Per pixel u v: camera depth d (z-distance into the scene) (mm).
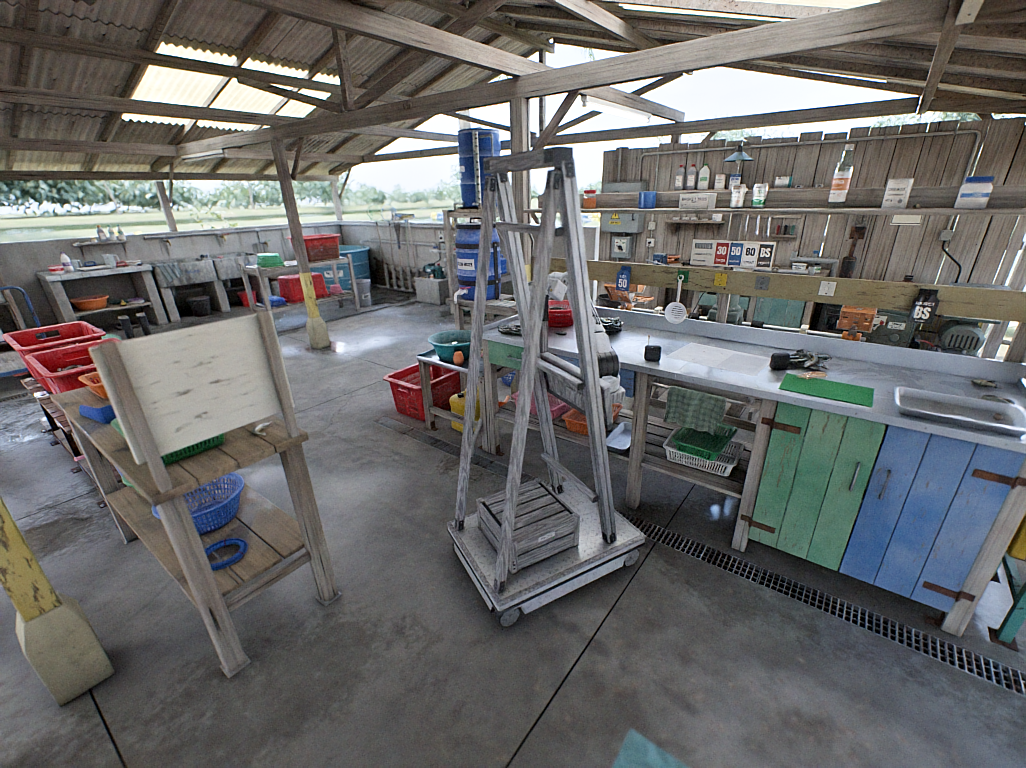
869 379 1943
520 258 1799
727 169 4670
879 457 1704
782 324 4298
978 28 2150
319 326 5224
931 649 1788
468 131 5614
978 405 1659
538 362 1866
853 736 1451
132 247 6489
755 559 2151
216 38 4193
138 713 1566
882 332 3860
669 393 2072
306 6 1759
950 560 1678
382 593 2015
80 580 2124
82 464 2882
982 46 2566
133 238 6476
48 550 2313
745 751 1419
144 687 1649
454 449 3155
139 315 5548
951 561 1677
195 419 1402
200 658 1749
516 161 1451
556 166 1319
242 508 2110
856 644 1742
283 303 6131
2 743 1488
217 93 4916
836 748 1421
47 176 5712
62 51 3601
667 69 2295
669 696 1578
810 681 1615
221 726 1521
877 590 1971
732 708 1537
